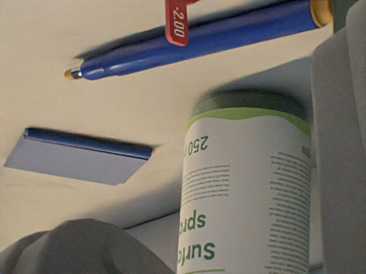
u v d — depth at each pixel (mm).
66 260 70
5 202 686
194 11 382
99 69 418
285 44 407
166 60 398
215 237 429
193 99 473
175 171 589
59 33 409
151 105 485
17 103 493
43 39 416
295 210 439
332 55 56
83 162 562
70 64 440
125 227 735
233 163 438
